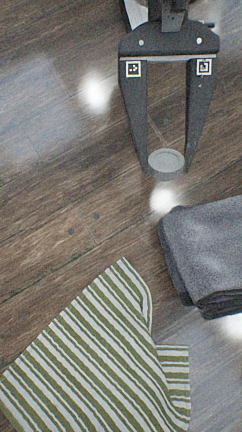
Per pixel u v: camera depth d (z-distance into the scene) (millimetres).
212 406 467
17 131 547
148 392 466
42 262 503
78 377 470
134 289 494
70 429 453
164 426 459
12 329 482
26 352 475
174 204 527
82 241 511
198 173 539
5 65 572
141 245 512
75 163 538
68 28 590
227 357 481
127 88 341
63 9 598
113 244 511
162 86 570
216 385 473
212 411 466
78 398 464
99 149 544
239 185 536
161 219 504
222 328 489
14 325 484
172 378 472
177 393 468
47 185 529
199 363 478
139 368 466
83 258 506
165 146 547
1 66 571
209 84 340
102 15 597
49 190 527
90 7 600
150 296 495
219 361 479
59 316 486
